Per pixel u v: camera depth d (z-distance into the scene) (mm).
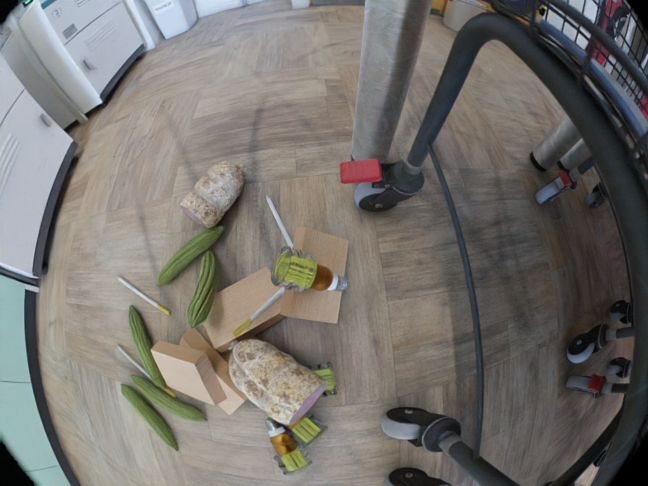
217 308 345
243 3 975
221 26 869
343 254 396
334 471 283
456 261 416
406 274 412
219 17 952
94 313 386
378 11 178
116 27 529
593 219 434
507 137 533
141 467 243
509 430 273
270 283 380
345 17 821
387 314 389
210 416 324
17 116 194
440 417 236
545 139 425
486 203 458
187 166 514
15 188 257
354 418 325
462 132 532
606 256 386
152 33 818
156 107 623
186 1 773
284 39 731
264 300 364
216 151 524
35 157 334
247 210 465
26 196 314
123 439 270
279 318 370
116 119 637
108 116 658
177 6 727
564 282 380
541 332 347
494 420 292
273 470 283
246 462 288
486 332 364
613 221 427
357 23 788
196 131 556
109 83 652
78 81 474
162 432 274
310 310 347
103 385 321
